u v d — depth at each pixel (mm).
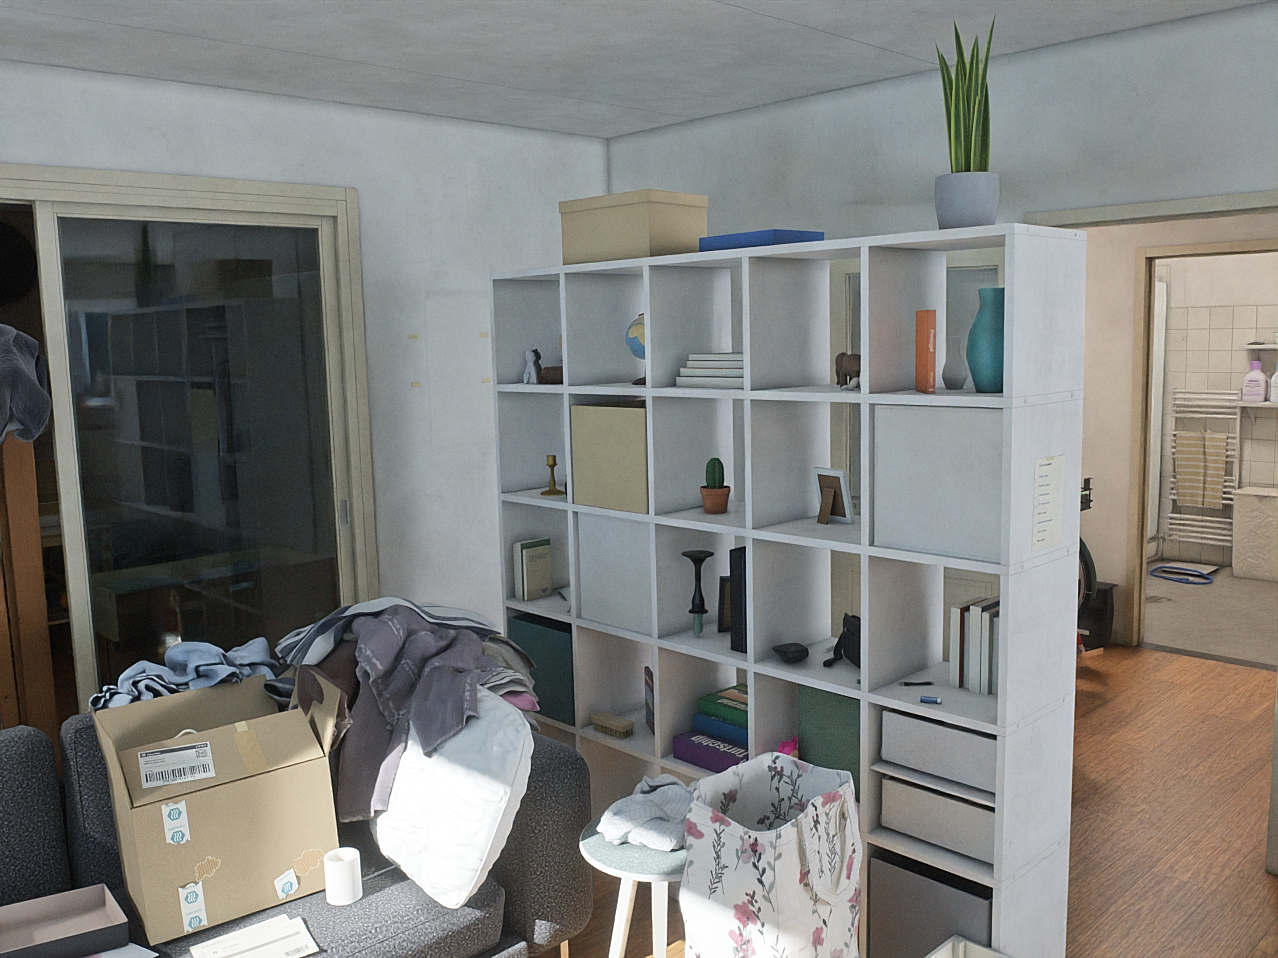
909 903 2686
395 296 4440
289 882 2495
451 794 2462
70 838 2686
